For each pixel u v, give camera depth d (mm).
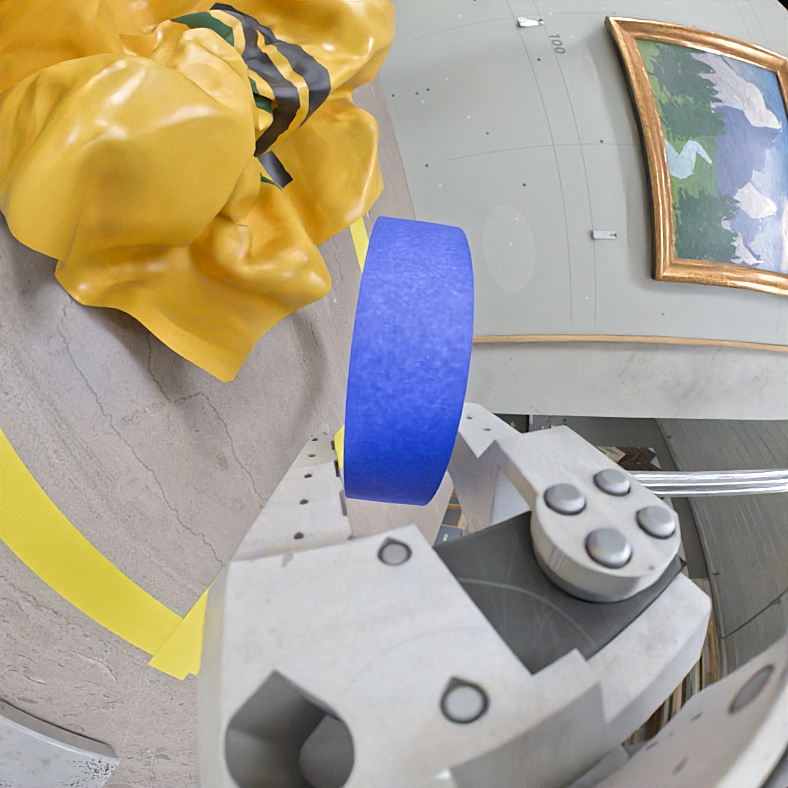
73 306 60
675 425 2438
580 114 274
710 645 828
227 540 118
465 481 75
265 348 140
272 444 146
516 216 418
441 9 227
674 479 323
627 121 243
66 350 60
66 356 60
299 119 86
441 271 61
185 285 95
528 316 503
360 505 223
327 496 58
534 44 225
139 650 67
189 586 96
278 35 63
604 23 141
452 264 62
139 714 53
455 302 59
